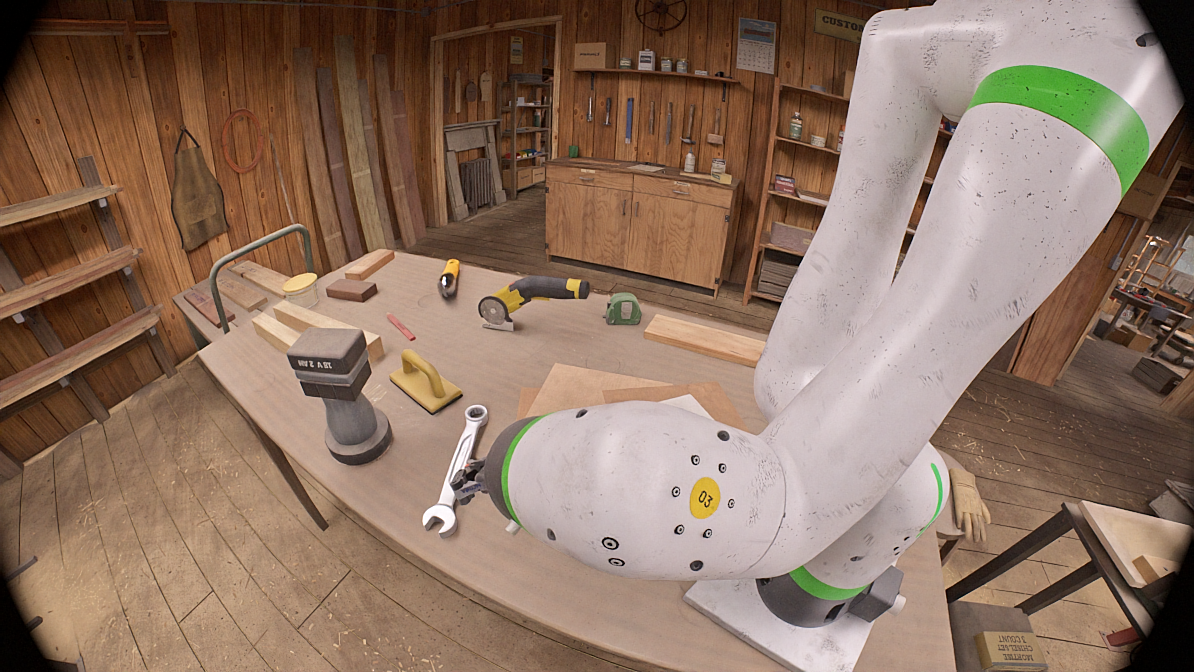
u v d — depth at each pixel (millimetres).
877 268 338
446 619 1019
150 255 1596
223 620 772
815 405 229
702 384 788
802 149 2565
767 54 2317
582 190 3007
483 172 4629
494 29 3009
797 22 2088
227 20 1517
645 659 350
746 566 203
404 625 970
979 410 1849
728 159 2851
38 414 1011
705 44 2467
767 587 386
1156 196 1102
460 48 3811
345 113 2719
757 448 223
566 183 3031
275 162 2324
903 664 281
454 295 1075
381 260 1226
